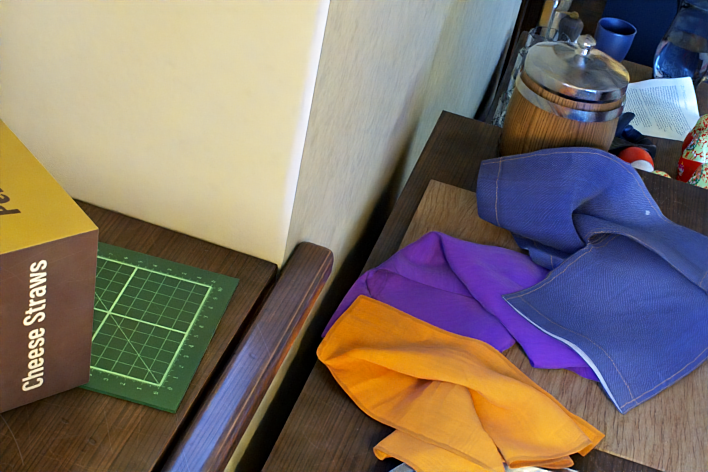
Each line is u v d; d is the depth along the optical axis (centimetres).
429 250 105.6
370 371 93.0
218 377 69.2
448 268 105.7
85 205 80.3
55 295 60.5
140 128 76.2
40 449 61.8
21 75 76.5
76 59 74.7
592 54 116.7
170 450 64.9
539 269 107.2
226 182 76.6
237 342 73.6
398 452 84.7
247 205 77.2
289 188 75.5
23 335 60.7
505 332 98.2
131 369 67.7
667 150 225.6
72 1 72.4
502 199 109.8
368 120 96.4
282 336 73.1
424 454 84.8
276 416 98.0
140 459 62.5
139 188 78.9
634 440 92.3
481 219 114.5
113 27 72.6
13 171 62.4
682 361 100.0
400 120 117.1
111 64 74.1
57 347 62.8
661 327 101.7
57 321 61.7
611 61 117.1
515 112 118.4
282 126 73.2
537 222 109.0
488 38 199.9
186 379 67.8
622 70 117.2
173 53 72.5
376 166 110.3
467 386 89.0
